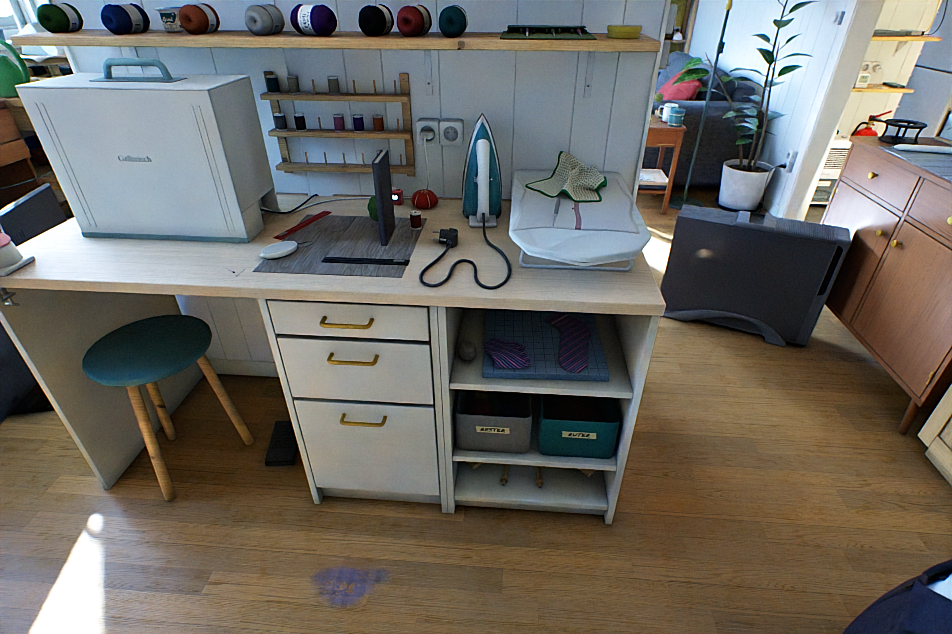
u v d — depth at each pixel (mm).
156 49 1376
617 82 1330
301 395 1260
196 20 1190
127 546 1387
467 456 1347
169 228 1253
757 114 3388
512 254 1206
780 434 1734
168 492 1491
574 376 1210
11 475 1586
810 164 3054
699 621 1225
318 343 1166
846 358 2087
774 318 2131
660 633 1203
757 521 1454
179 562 1349
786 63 3299
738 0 4095
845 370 2022
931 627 598
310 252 1212
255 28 1169
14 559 1355
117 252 1213
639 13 1243
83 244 1250
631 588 1292
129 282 1093
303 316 1128
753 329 2196
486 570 1331
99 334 1479
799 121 3113
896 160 1745
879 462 1633
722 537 1411
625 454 1286
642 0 1228
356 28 1309
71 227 1336
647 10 1239
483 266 1155
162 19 1239
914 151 1796
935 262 1578
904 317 1693
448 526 1439
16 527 1435
